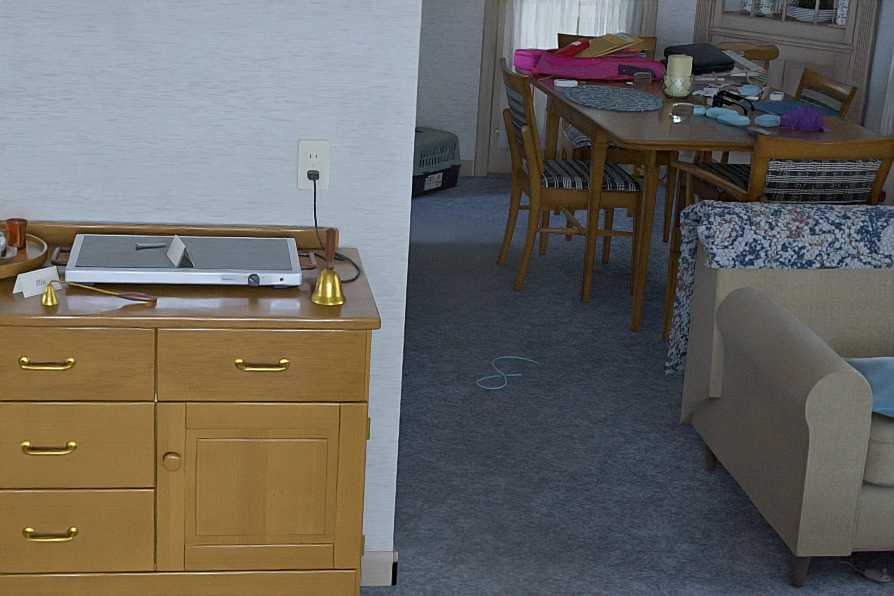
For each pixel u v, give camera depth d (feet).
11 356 9.383
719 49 24.044
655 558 12.789
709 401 14.159
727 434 13.655
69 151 10.746
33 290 9.645
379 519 11.929
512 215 20.939
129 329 9.437
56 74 10.576
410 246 21.845
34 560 9.805
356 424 9.836
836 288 13.828
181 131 10.814
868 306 13.898
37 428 9.544
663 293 20.306
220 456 9.774
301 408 9.752
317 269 10.568
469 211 24.053
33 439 9.562
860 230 13.790
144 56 10.623
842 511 12.016
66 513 9.740
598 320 19.006
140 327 9.449
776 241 13.656
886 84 24.107
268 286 10.118
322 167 11.016
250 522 9.940
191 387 9.605
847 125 19.222
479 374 16.869
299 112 10.891
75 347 9.423
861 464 11.915
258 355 9.604
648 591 12.220
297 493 9.925
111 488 9.751
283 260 10.239
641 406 16.204
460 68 25.980
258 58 10.737
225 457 9.781
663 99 20.335
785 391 12.060
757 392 12.900
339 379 9.728
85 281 9.811
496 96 26.222
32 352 9.394
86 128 10.715
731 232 13.582
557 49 22.301
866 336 13.934
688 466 14.718
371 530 11.948
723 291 13.684
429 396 16.127
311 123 10.926
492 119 26.332
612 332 18.576
